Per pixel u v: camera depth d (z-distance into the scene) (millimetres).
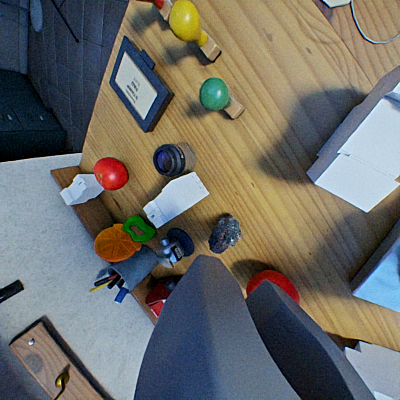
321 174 94
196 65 166
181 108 196
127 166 300
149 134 240
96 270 357
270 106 147
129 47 182
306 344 69
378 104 75
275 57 130
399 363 152
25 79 1989
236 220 204
